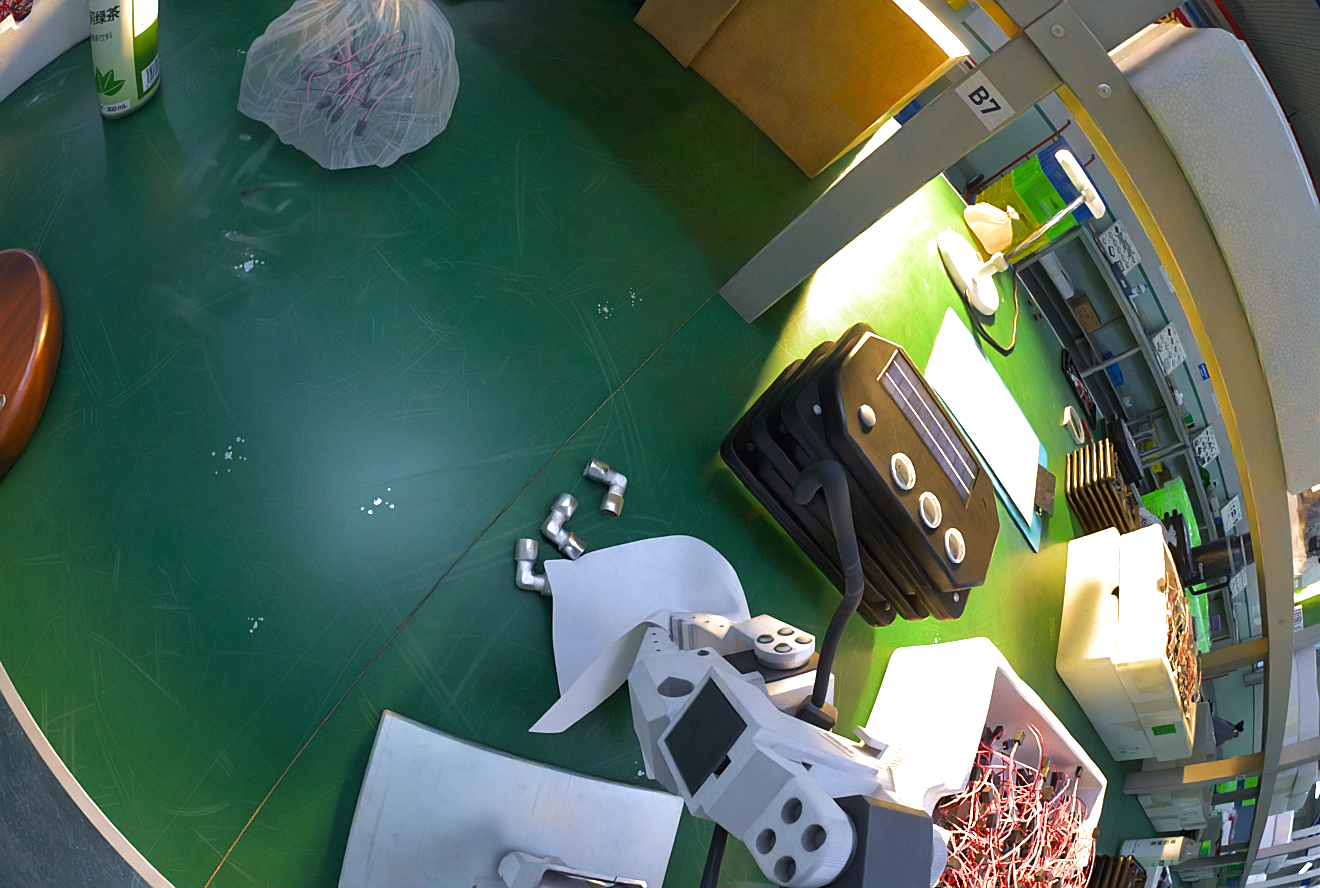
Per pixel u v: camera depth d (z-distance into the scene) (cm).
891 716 36.4
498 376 31.6
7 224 9.7
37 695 8.3
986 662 34.2
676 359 40.0
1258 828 50.3
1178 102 15.7
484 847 20.3
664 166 47.7
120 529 15.5
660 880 24.1
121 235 17.8
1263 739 72.1
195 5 21.7
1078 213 281.9
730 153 55.0
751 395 43.0
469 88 37.8
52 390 13.5
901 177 30.9
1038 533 66.2
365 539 24.1
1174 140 17.3
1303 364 18.4
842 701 37.5
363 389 26.5
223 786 14.7
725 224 49.3
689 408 39.0
